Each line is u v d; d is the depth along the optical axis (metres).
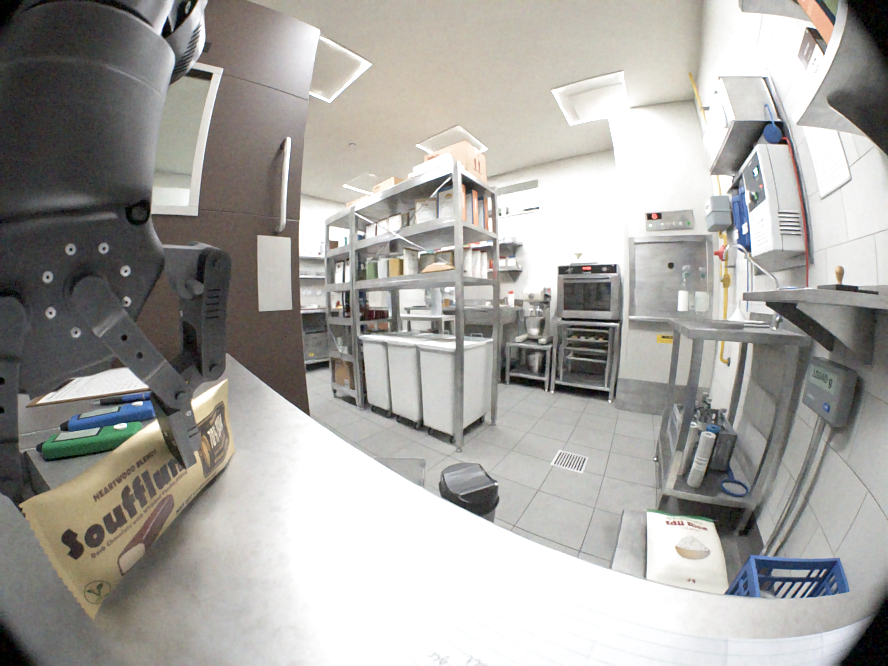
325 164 3.030
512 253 3.417
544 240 3.191
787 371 0.553
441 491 0.960
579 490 1.210
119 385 0.285
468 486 0.924
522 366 3.303
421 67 1.579
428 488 1.326
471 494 0.859
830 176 0.269
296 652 0.054
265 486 0.146
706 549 0.522
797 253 0.516
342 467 0.176
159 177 2.298
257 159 0.638
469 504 0.829
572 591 0.078
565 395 2.617
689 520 0.681
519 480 1.355
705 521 0.666
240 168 0.607
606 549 0.815
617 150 1.914
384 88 1.797
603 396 2.500
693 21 0.690
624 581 0.076
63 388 0.227
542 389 2.844
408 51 1.414
